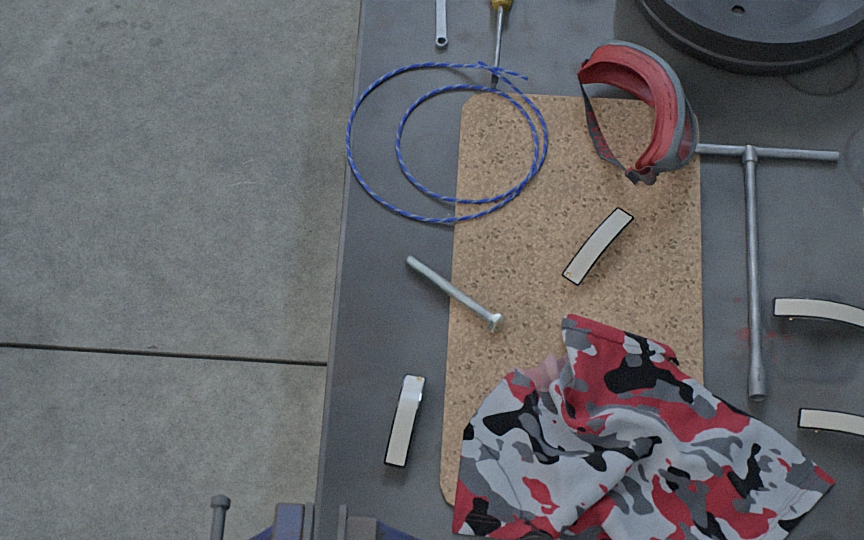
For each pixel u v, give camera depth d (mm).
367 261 1765
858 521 1637
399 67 1872
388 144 1828
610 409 1656
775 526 1632
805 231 1778
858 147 1823
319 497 1651
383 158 1820
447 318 1736
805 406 1690
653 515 1634
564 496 1621
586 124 1833
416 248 1772
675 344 1717
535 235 1773
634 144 1822
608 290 1744
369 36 1890
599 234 1748
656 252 1764
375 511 1644
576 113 1839
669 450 1633
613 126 1832
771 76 1864
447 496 1646
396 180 1808
